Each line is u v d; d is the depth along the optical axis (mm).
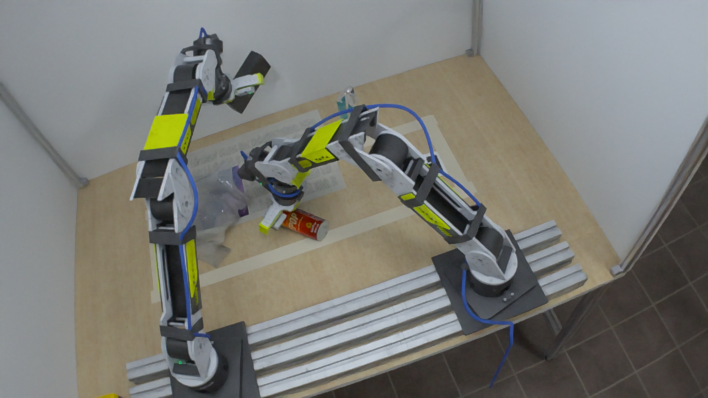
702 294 1629
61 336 1037
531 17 1070
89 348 1076
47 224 1139
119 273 1187
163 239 807
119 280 1175
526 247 1039
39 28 972
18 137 1099
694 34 603
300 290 1099
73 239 1257
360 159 787
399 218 1170
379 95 1408
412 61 1427
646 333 1594
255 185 1284
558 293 993
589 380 1543
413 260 1104
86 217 1307
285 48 1261
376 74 1427
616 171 945
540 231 1055
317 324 1016
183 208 814
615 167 944
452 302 987
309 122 1384
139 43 1107
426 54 1421
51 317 1023
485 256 863
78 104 1175
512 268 922
